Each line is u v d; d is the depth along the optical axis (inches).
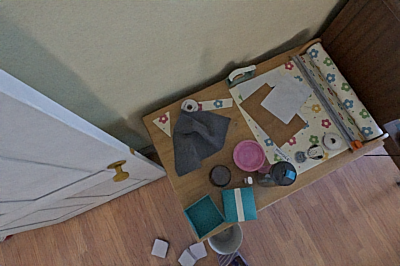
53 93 25.48
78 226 62.62
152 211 63.50
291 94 39.47
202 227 34.44
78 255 60.90
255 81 40.18
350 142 36.76
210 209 35.06
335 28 39.11
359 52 36.93
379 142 37.56
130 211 63.52
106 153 24.43
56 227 62.58
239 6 26.55
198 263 60.35
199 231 34.31
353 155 37.07
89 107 31.43
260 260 60.47
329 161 36.85
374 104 38.59
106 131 41.19
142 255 60.85
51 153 18.49
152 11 21.43
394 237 61.71
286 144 37.53
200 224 34.55
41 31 18.19
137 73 29.35
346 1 38.00
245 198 34.69
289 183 27.36
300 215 63.13
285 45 42.97
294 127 38.08
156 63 29.26
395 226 62.37
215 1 24.03
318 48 38.90
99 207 63.80
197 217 34.79
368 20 33.35
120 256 60.81
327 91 39.71
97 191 43.50
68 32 19.38
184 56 30.75
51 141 16.58
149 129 38.21
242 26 30.59
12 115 12.03
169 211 63.49
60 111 14.82
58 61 21.71
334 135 36.95
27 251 61.17
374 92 37.59
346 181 65.28
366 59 36.33
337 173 65.82
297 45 45.72
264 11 29.78
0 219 31.26
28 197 28.33
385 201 63.94
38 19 17.21
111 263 60.41
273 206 63.72
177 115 38.79
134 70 28.47
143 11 20.96
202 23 26.28
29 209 33.05
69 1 17.05
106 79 27.54
